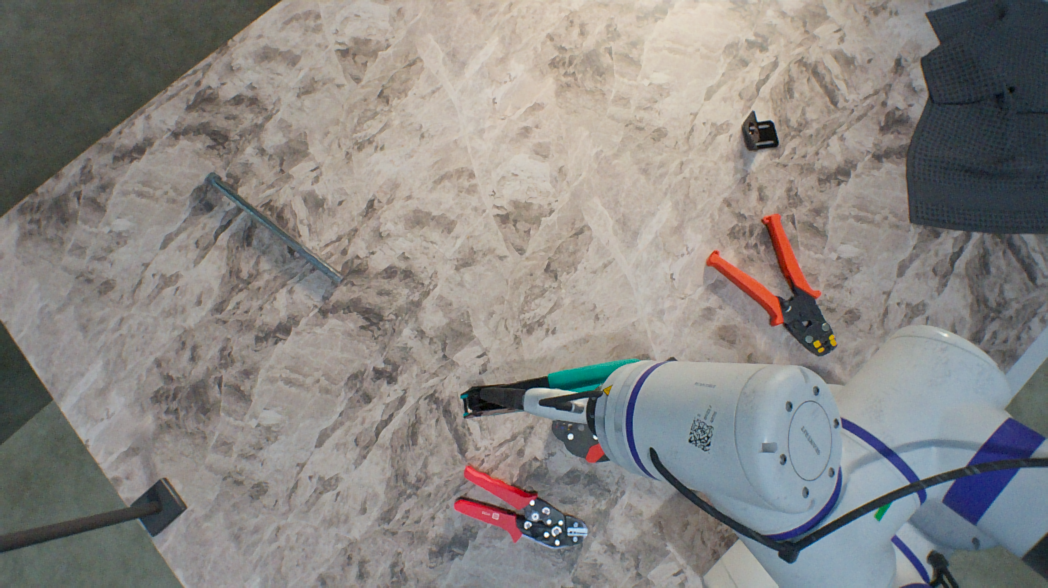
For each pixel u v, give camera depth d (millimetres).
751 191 941
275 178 961
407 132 976
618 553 822
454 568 821
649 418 442
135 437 869
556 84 991
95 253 937
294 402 878
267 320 907
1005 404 456
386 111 985
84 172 970
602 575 816
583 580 815
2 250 941
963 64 956
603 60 1000
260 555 829
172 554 831
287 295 916
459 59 1005
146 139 982
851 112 971
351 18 1028
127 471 858
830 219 928
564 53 1005
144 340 903
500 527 833
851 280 905
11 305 920
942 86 967
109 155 977
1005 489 401
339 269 924
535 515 817
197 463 859
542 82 992
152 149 978
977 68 944
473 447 858
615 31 1013
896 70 987
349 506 842
